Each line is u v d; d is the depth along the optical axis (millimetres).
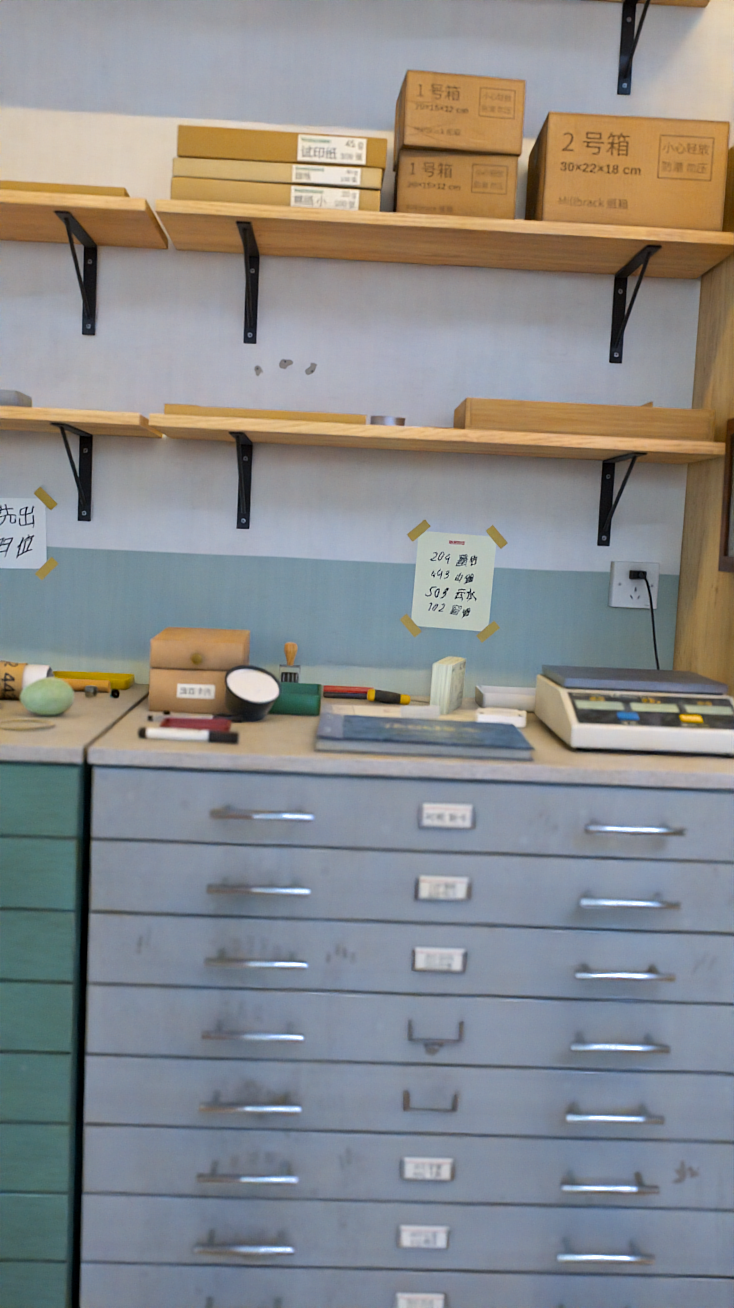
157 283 2151
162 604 2210
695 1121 1647
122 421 1916
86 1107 1615
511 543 2221
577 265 2114
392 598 2223
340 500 2202
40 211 1920
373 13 2117
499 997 1623
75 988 1619
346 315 2169
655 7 2133
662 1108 1643
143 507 2191
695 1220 1662
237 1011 1609
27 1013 1599
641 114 2151
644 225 1931
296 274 2158
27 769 1566
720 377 2043
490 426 1957
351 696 2145
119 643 2214
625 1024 1629
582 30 2132
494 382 2190
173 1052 1611
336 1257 1649
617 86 2144
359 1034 1618
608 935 1616
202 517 2196
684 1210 1661
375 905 1600
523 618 2236
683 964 1623
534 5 2125
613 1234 1660
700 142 1919
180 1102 1619
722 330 2043
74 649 2213
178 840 1583
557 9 2127
